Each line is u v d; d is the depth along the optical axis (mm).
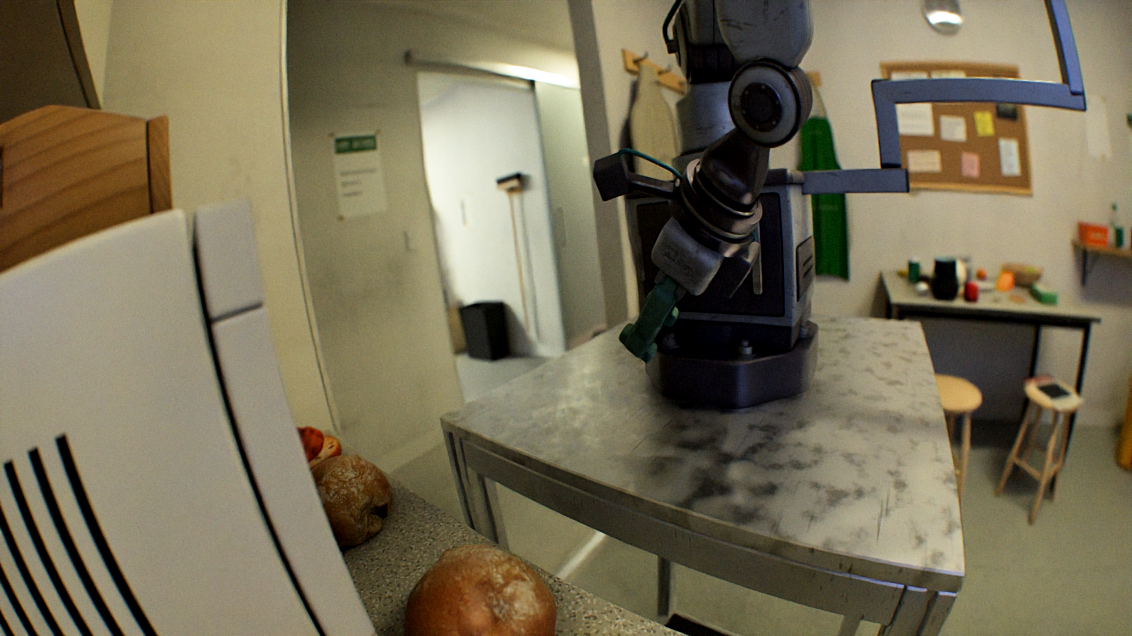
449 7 2348
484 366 3965
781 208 371
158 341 105
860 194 1852
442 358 2592
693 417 417
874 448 292
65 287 72
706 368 428
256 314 138
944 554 169
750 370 405
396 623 256
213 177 536
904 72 1484
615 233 1557
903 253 1762
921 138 1530
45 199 69
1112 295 800
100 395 85
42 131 61
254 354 137
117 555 83
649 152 1468
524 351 4134
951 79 259
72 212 82
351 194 2044
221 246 124
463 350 4603
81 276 77
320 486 337
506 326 4161
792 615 1055
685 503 295
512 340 4228
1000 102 223
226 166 553
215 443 124
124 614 80
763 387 410
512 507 1895
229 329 129
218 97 517
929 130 1485
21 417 54
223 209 123
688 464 342
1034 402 875
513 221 3734
